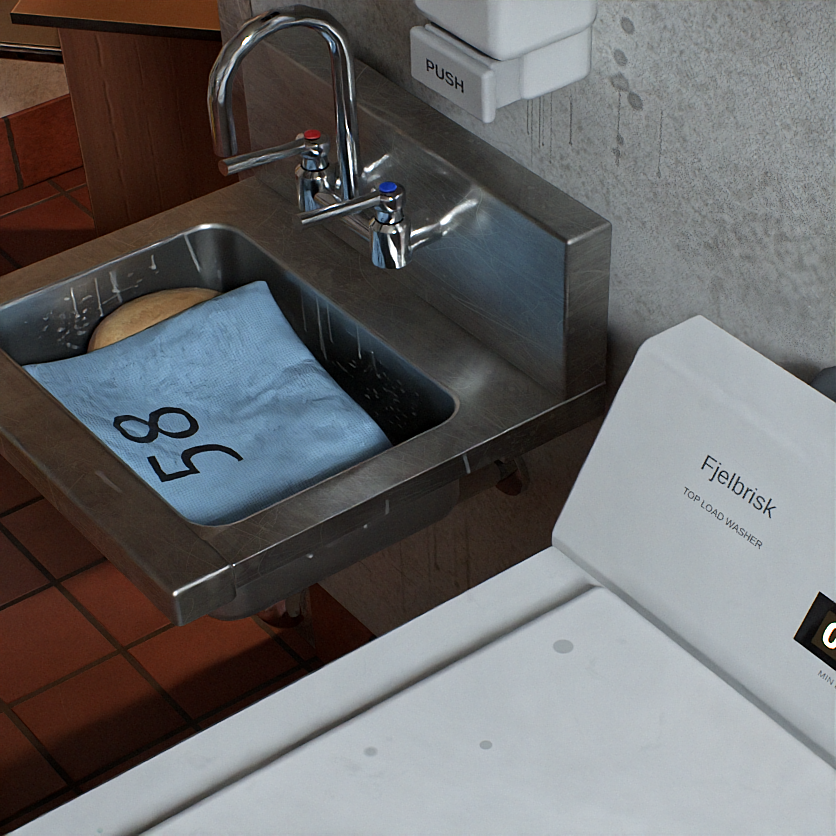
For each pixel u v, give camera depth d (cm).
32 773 250.0
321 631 257.0
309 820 131.0
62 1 244.3
